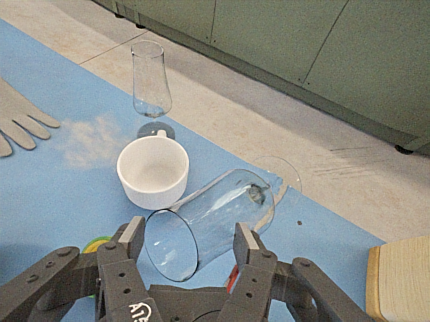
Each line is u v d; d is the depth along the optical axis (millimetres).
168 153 406
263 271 97
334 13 1083
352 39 1107
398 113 1209
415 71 1084
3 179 383
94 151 435
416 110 1170
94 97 520
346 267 366
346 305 91
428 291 285
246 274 94
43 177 391
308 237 388
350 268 366
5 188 375
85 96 518
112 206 377
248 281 89
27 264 319
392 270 327
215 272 338
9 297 84
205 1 1371
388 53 1081
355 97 1262
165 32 1697
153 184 402
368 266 367
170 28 1650
